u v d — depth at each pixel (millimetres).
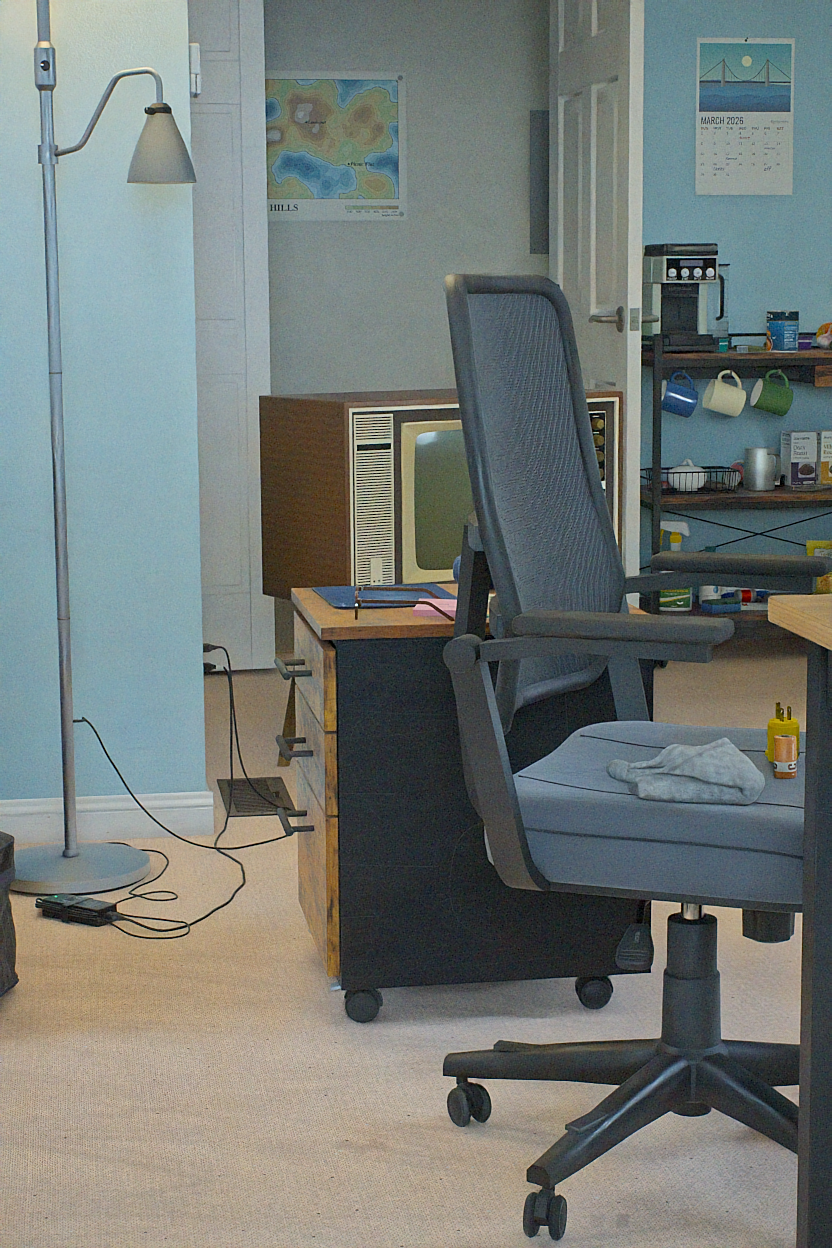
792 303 6466
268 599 5999
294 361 7658
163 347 4127
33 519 4137
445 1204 2541
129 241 4088
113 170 4064
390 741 3074
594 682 3108
